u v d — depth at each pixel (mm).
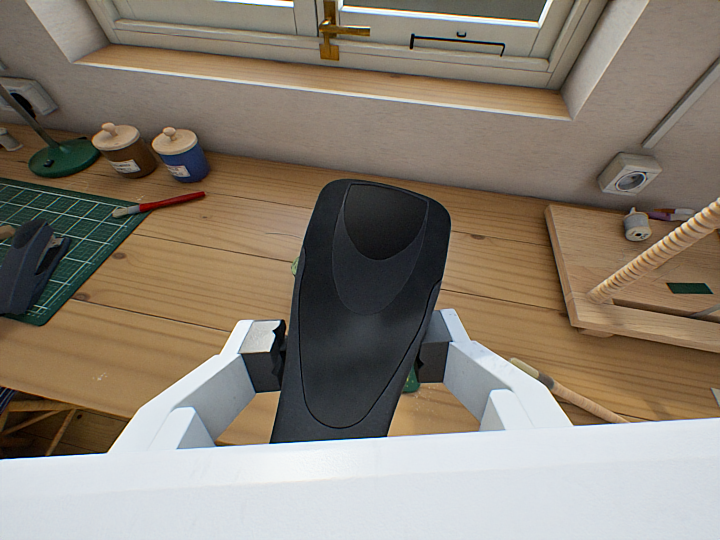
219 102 642
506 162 621
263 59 669
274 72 629
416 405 408
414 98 570
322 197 82
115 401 404
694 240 329
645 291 478
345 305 74
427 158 651
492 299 512
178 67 634
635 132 524
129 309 487
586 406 398
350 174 712
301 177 701
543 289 526
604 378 435
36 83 691
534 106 560
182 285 517
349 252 76
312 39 625
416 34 597
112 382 419
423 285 76
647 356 456
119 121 742
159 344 453
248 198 655
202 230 595
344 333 74
